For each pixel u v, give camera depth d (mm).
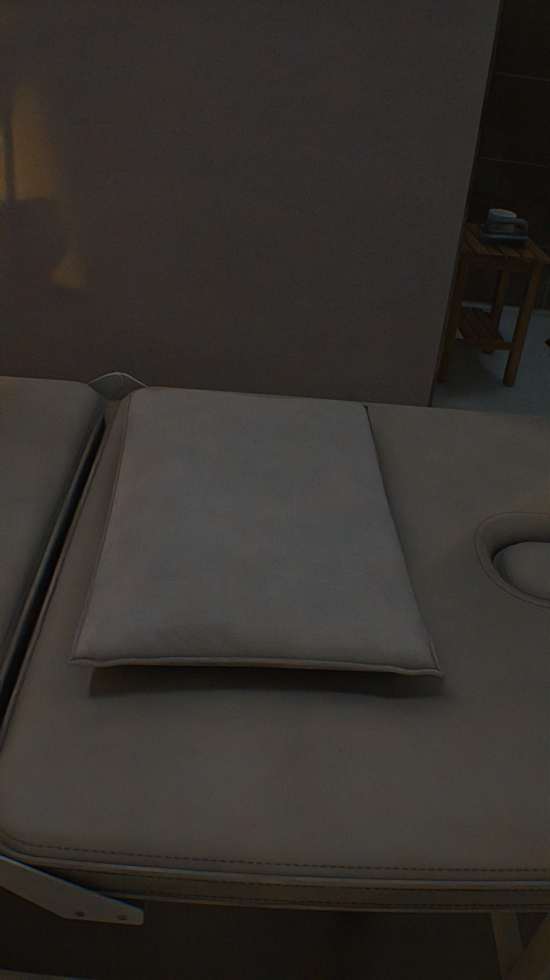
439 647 713
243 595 650
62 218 1912
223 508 727
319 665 638
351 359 2110
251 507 731
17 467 903
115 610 637
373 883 548
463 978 1050
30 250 1956
